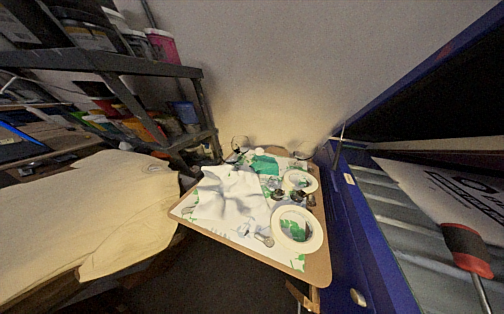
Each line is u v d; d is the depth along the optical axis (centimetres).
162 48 38.5
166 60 41.2
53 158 121.3
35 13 26.8
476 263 15.0
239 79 52.9
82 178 37.9
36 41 28.4
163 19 45.1
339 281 19.7
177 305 61.3
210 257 78.7
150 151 78.1
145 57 42.1
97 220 26.8
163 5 41.9
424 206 24.5
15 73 47.1
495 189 30.1
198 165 91.7
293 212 27.6
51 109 127.9
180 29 45.7
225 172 35.7
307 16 33.3
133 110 36.9
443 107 29.2
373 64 36.1
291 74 45.0
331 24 32.9
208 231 23.8
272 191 33.3
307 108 52.7
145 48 40.5
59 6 26.0
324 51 37.4
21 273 19.7
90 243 24.3
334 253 23.1
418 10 27.3
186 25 44.1
